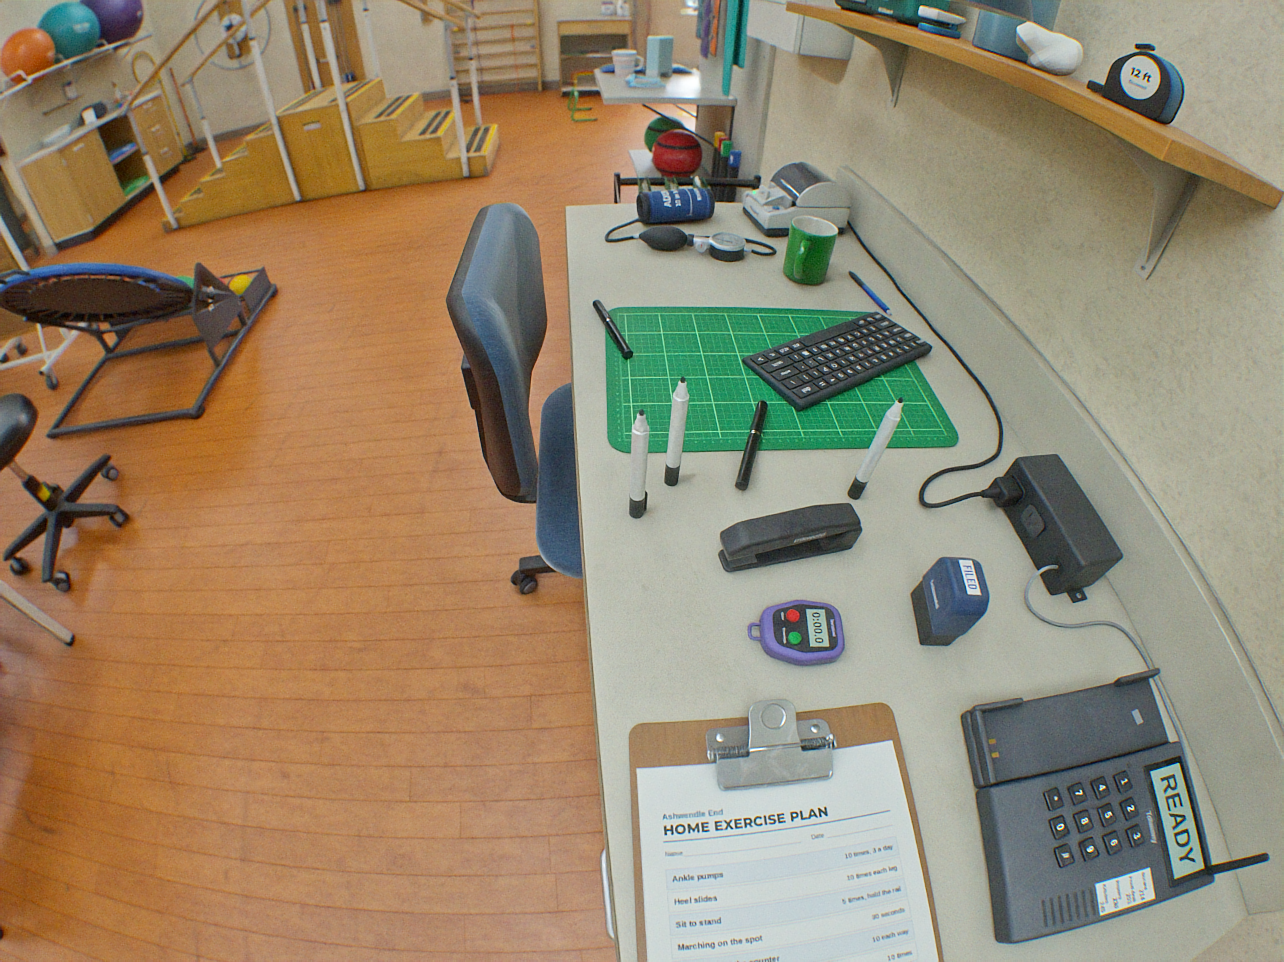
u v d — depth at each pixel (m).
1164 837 0.270
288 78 4.458
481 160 3.101
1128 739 0.340
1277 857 0.232
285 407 1.749
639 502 0.537
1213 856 0.288
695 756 0.402
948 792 0.373
